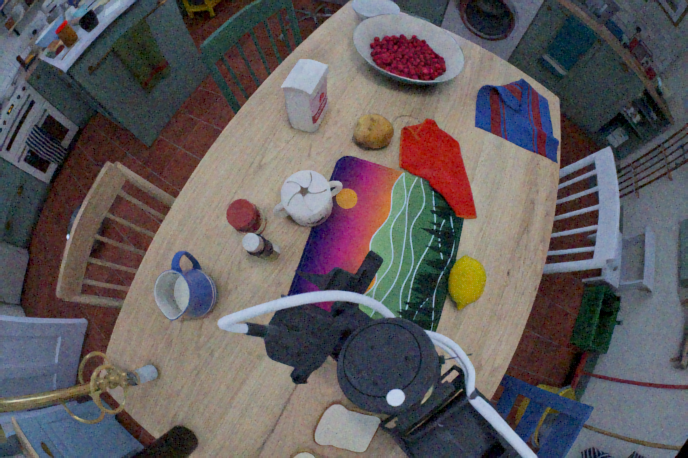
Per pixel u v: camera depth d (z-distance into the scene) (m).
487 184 0.540
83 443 0.481
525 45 1.270
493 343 0.441
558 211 1.323
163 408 0.392
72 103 1.268
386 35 0.619
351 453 0.362
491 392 0.408
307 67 0.450
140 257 1.247
